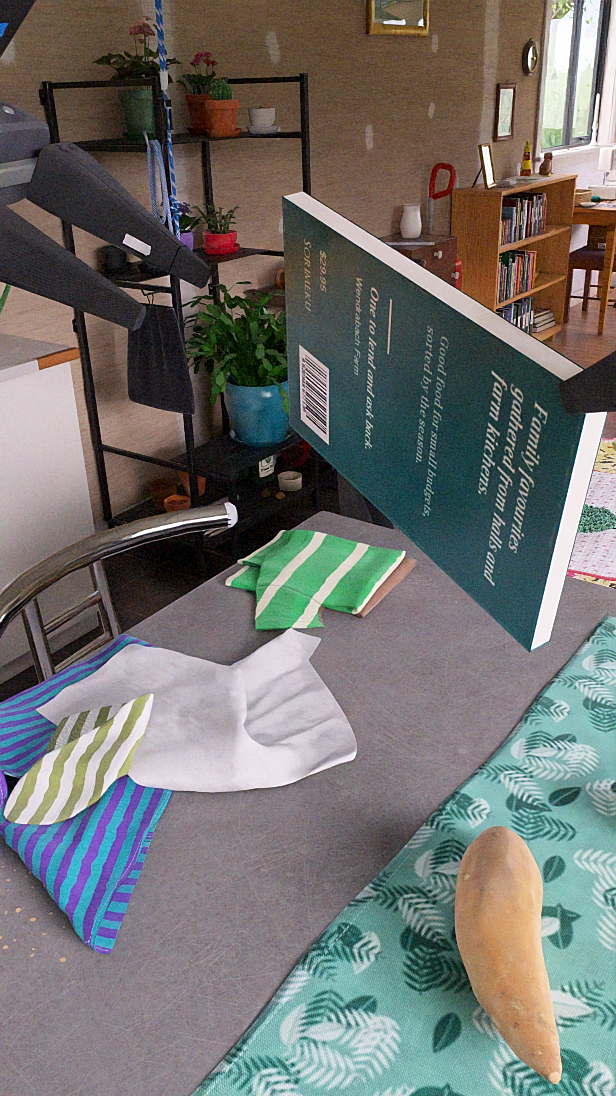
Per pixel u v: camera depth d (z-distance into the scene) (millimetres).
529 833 706
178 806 744
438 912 641
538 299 5613
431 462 415
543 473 349
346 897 656
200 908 651
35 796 745
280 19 3339
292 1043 556
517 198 4773
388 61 3948
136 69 2600
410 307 383
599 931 623
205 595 1053
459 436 388
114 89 2815
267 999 585
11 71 2520
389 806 738
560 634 959
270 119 2836
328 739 812
